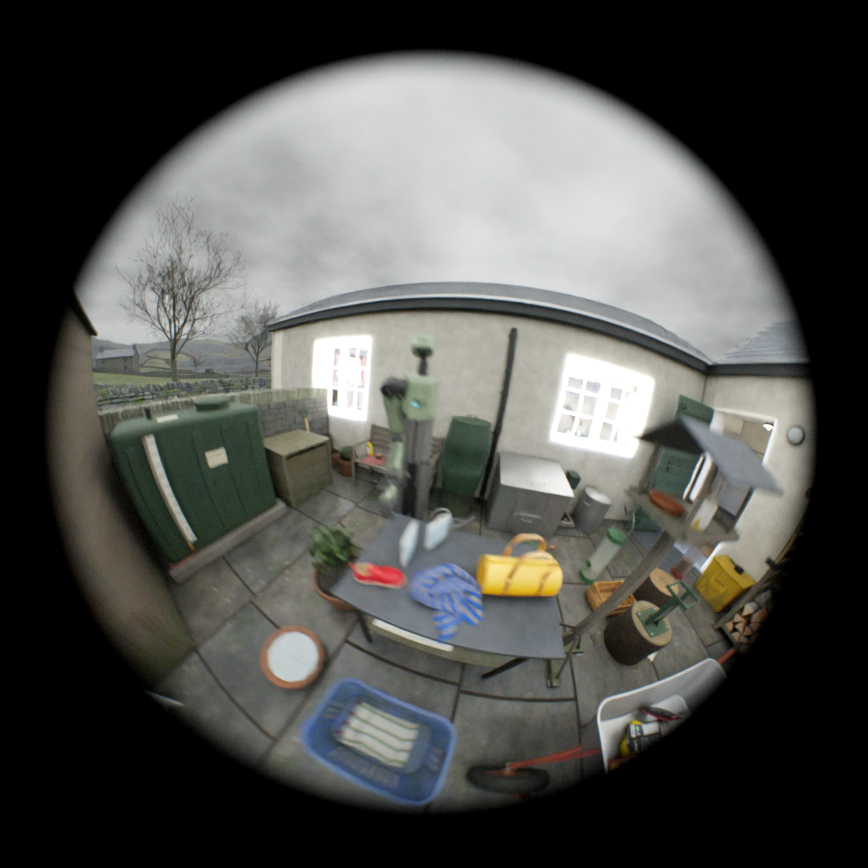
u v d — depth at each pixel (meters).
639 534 1.540
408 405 0.947
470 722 0.310
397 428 1.055
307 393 2.394
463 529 1.853
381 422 2.637
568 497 1.559
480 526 1.916
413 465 1.251
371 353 2.428
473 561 0.715
